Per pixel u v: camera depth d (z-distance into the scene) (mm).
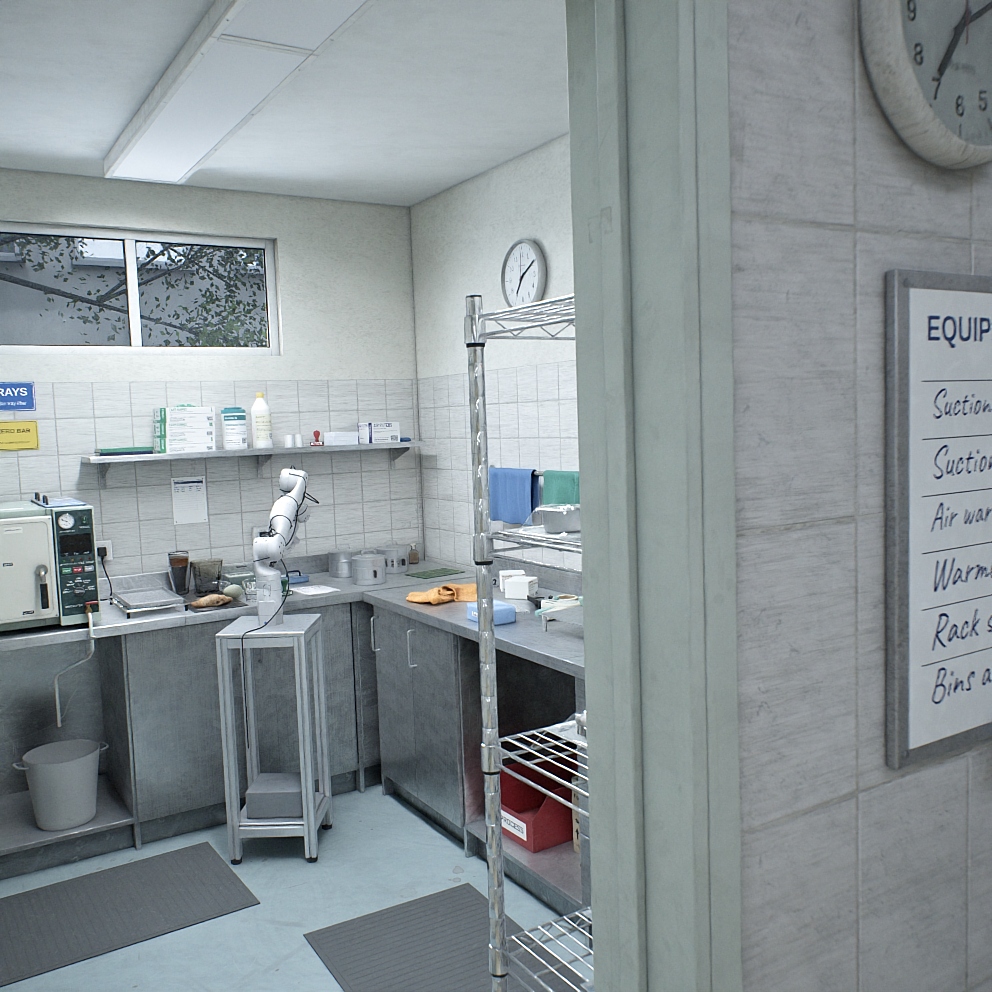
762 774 948
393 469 4838
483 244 4237
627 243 897
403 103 3241
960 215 1071
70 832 3563
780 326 928
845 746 1014
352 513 4730
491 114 3393
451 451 4626
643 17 861
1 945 3024
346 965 2844
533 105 3311
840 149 960
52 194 3948
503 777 3532
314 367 4587
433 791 3679
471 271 4342
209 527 4362
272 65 2685
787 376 937
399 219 4782
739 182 889
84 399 4053
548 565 1278
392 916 3116
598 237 939
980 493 1090
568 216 3692
